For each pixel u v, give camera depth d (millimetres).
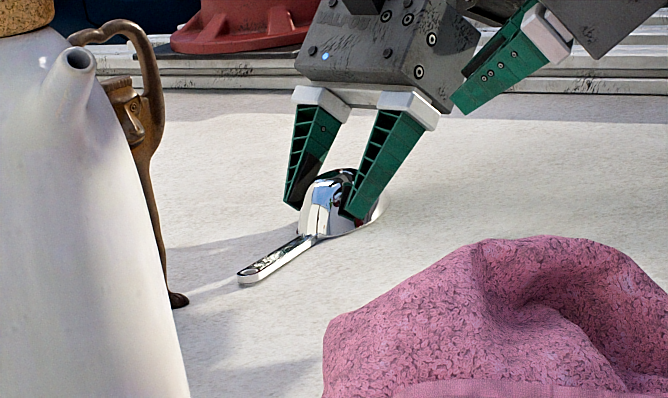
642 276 611
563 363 568
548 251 605
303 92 980
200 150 1209
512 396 543
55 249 551
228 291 860
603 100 1159
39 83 537
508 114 1163
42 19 558
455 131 1137
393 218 946
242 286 864
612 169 974
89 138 550
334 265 875
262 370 736
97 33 812
